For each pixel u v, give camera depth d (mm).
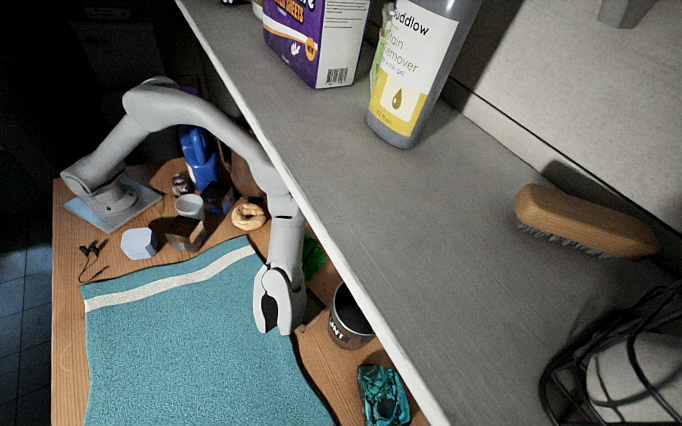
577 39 288
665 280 268
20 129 1286
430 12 232
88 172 611
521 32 328
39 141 1427
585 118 301
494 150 366
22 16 1558
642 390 139
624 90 270
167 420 480
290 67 407
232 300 630
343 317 652
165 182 814
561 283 242
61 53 1741
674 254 273
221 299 626
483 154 355
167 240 699
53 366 502
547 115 330
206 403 505
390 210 260
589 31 279
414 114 290
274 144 290
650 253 240
